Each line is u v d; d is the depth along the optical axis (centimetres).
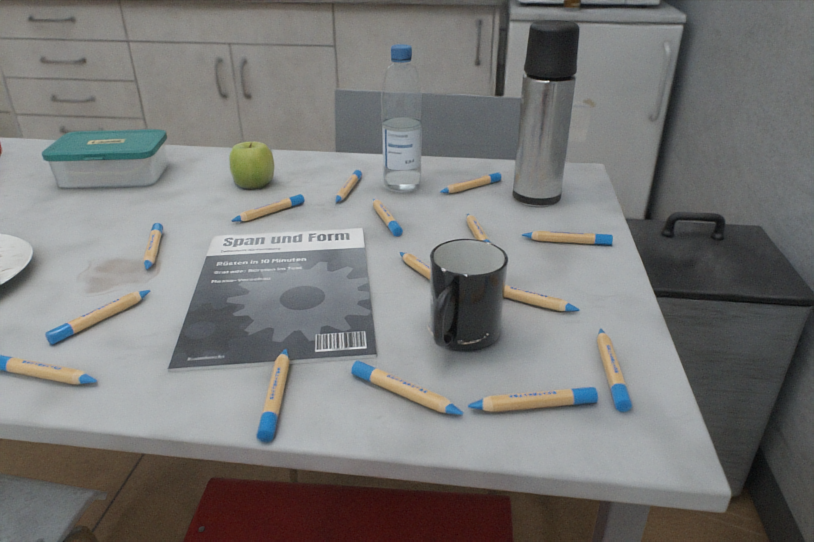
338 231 89.7
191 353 65.2
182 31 224.1
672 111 220.1
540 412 58.1
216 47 225.3
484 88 220.1
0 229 91.4
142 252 85.2
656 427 56.4
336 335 67.9
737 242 130.9
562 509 137.6
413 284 77.8
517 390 60.7
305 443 54.8
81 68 235.9
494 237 88.8
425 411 58.2
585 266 81.6
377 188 104.4
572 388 61.0
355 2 207.8
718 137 174.3
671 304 116.2
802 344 122.4
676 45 201.9
